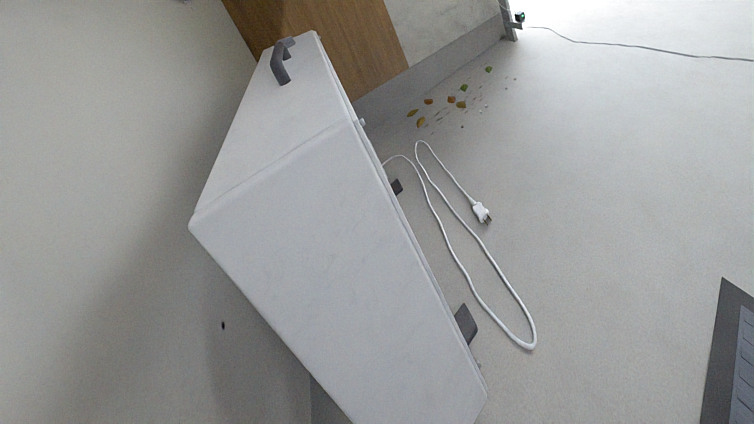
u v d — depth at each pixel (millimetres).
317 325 204
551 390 341
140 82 276
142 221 208
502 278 459
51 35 207
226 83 481
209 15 559
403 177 726
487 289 453
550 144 688
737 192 478
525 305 421
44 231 150
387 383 246
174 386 176
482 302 436
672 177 532
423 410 275
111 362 151
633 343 356
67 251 155
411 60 1050
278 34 771
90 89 218
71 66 211
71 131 188
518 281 451
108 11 279
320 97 264
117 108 234
